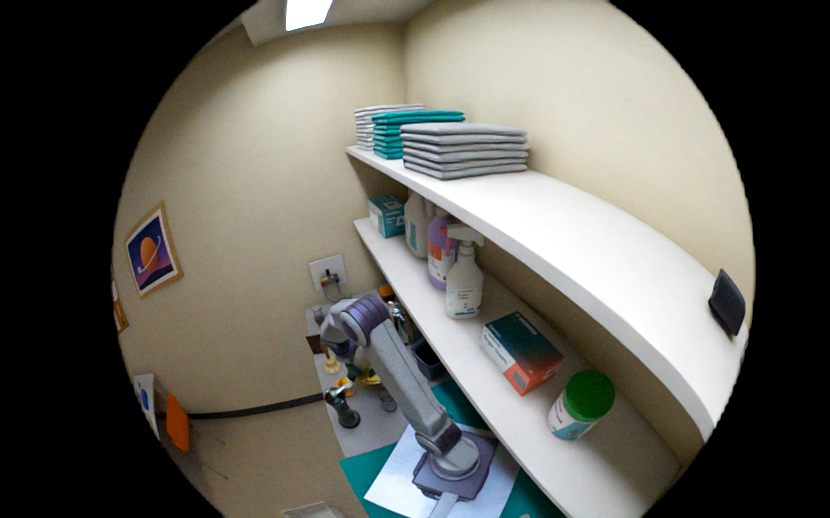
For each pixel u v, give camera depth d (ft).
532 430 1.404
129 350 1.690
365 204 4.179
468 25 1.677
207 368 3.853
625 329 0.557
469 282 2.105
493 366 1.891
